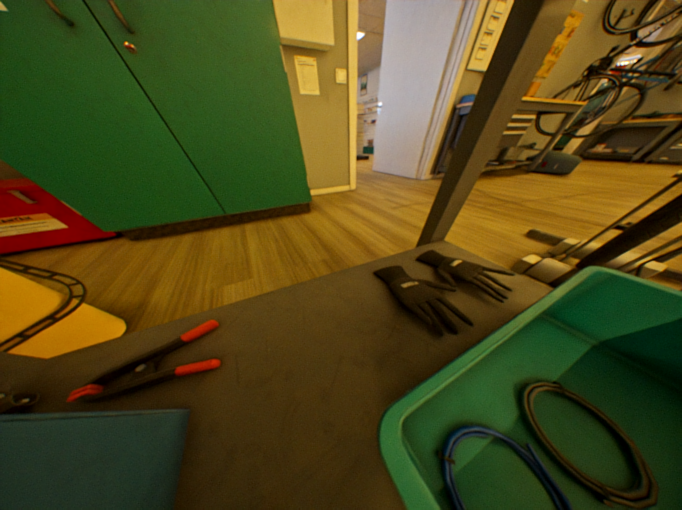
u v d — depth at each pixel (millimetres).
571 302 277
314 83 1258
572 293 271
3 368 275
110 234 1071
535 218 1206
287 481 169
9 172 996
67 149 708
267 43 728
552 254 771
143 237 1089
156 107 726
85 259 916
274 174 1085
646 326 225
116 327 529
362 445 188
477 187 1953
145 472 150
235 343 287
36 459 105
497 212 1316
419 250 506
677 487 159
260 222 1272
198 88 736
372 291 376
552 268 569
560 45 1816
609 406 207
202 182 965
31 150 676
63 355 278
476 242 958
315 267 808
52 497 104
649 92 3029
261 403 220
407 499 92
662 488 159
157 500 150
